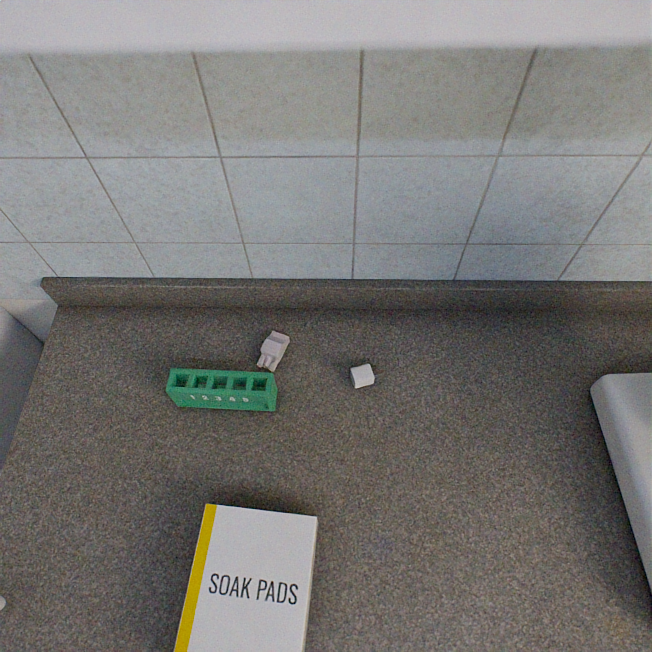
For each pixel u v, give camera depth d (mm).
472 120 500
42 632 588
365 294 753
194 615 547
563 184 571
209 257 715
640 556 606
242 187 591
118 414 718
